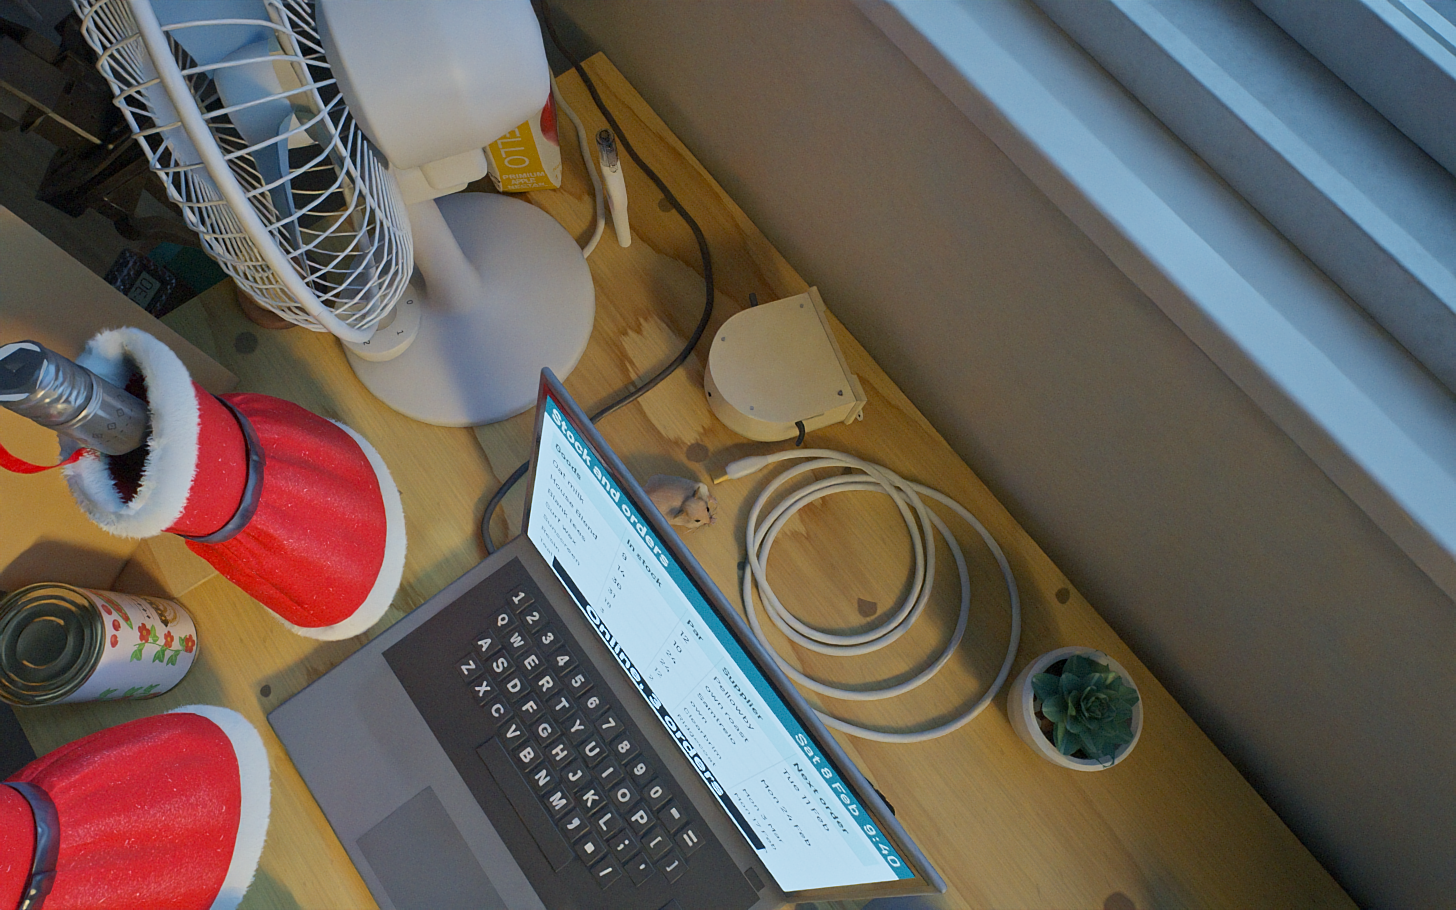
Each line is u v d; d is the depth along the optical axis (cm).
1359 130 36.9
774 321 66.2
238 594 64.9
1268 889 59.4
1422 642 41.8
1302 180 36.4
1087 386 51.8
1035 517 68.0
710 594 42.5
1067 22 41.4
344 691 61.4
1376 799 52.9
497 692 61.4
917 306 63.1
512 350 67.9
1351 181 36.2
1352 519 40.7
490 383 67.6
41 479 54.7
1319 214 36.7
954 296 58.1
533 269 69.8
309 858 59.6
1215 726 64.4
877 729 62.3
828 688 62.6
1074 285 47.1
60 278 50.9
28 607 53.4
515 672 61.9
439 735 60.6
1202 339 38.6
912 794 61.1
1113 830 60.4
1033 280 49.9
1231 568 50.9
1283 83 37.6
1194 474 48.4
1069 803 60.9
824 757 41.1
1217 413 44.0
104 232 85.1
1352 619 44.9
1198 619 57.3
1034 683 56.9
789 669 62.9
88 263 84.2
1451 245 35.3
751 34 59.3
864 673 63.5
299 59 38.2
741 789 53.0
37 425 53.0
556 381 45.5
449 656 62.1
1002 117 40.7
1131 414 49.9
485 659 62.1
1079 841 60.2
